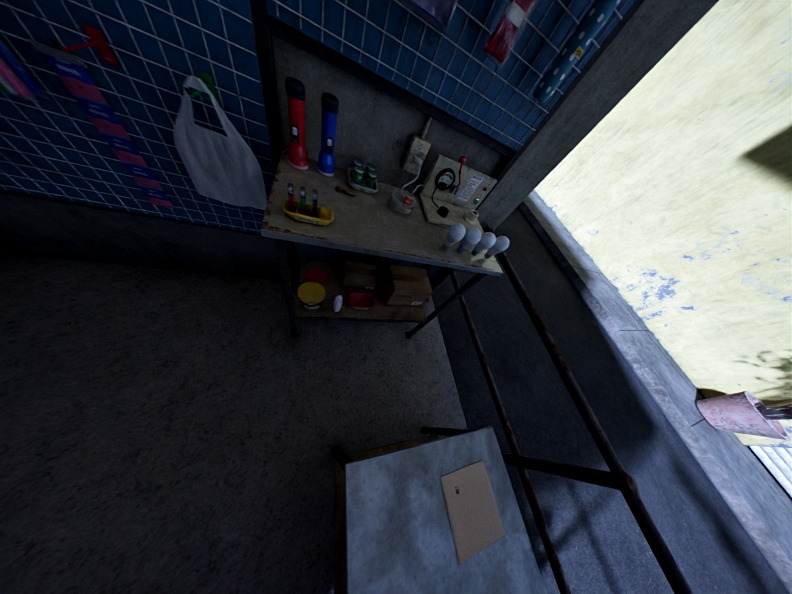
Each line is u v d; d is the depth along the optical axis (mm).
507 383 1665
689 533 1599
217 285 1191
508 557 600
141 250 1001
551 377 1909
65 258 982
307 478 921
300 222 535
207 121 590
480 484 671
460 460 687
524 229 3662
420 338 1557
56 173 649
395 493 574
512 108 662
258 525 800
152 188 718
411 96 610
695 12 561
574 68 597
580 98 699
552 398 1775
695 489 1886
